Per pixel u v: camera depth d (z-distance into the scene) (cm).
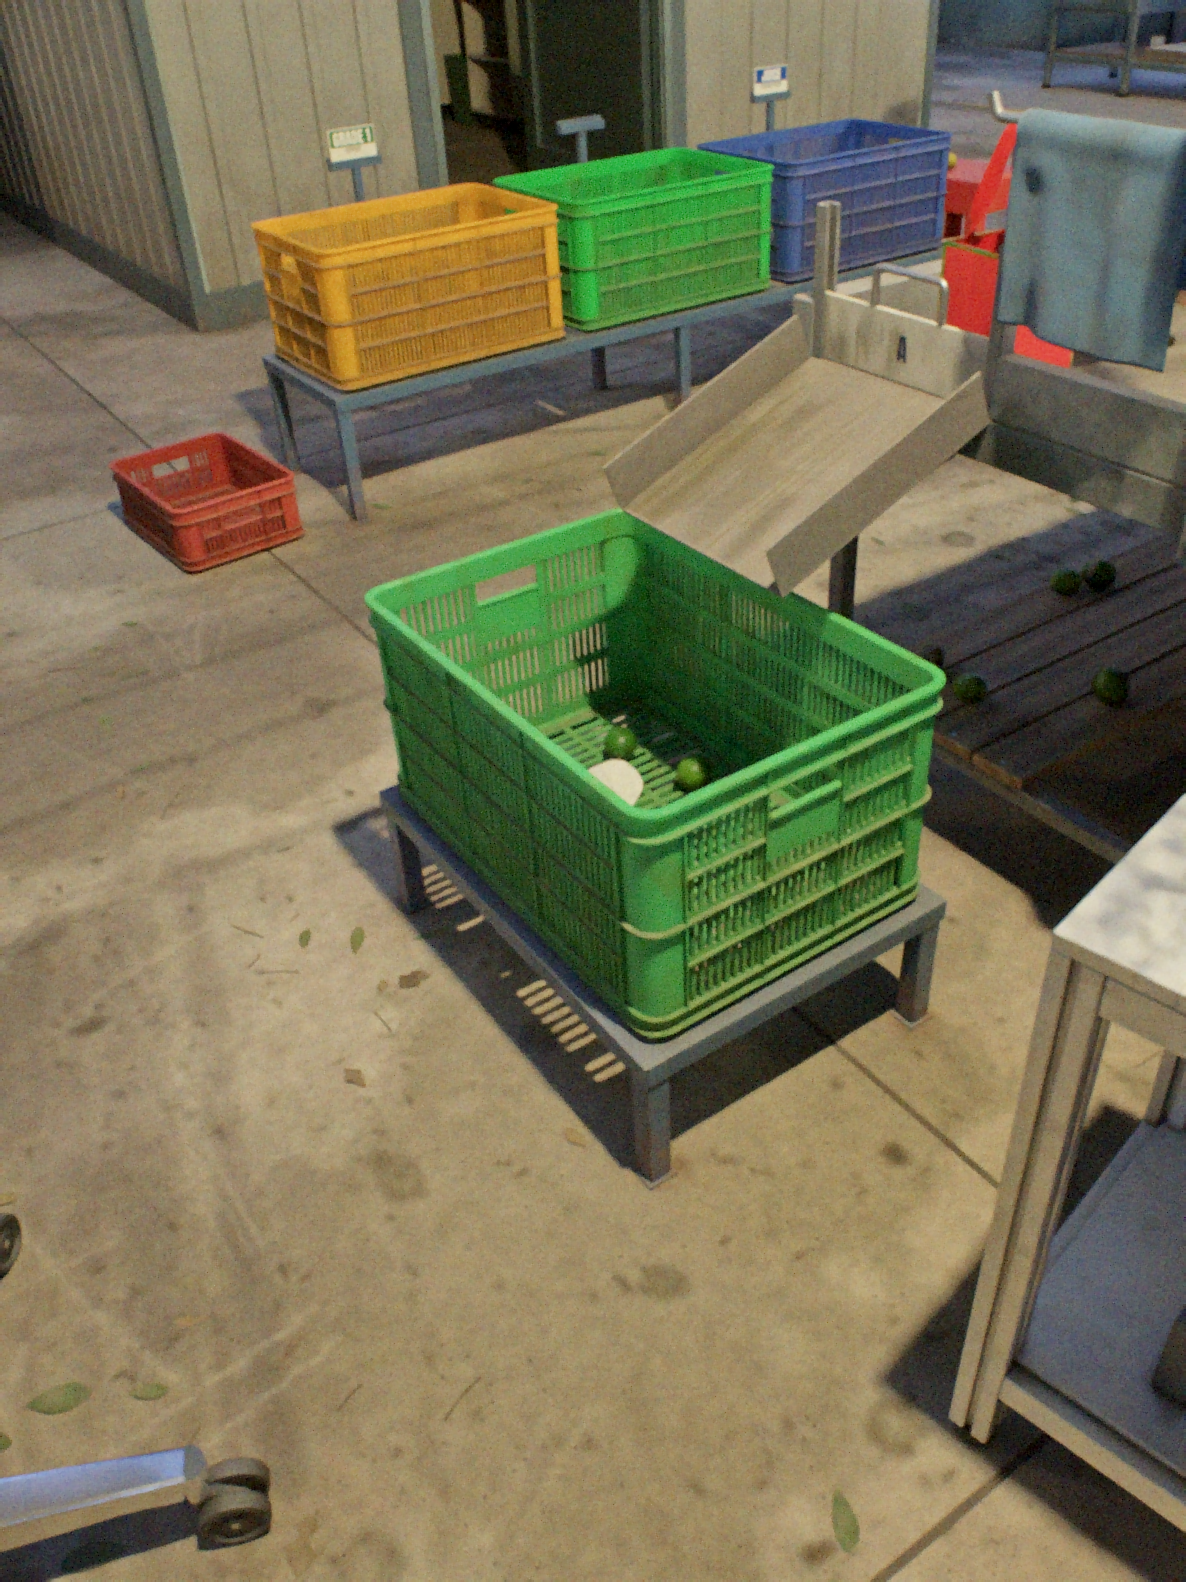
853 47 538.8
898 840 154.8
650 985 133.6
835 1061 161.3
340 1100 159.8
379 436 351.0
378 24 427.4
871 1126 152.7
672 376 379.9
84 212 514.9
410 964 179.3
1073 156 120.1
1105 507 135.5
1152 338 121.0
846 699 152.9
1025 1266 102.9
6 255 562.2
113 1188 150.3
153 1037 170.1
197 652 255.7
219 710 237.2
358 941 183.5
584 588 180.0
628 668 191.8
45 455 352.0
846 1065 160.6
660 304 323.1
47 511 319.2
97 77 436.6
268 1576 114.4
